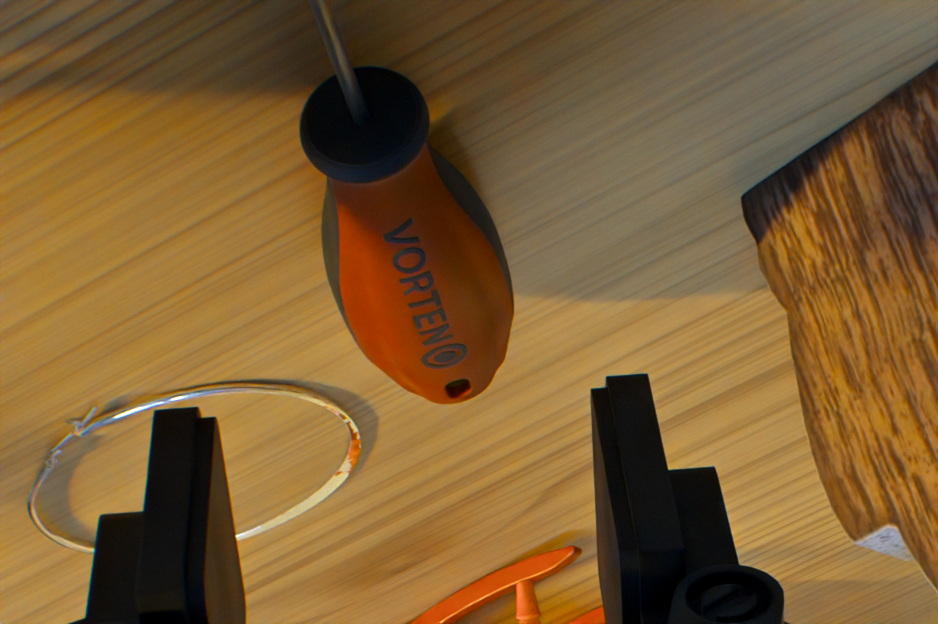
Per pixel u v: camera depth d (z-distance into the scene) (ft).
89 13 1.019
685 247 1.351
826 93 1.253
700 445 1.591
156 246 1.189
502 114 1.179
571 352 1.420
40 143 1.088
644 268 1.358
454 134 1.182
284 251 1.229
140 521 0.905
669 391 1.506
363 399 1.394
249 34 1.064
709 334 1.454
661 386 1.496
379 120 1.071
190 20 1.043
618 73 1.179
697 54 1.185
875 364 1.251
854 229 1.271
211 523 0.876
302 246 1.230
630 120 1.219
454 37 1.112
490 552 1.641
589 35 1.143
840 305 1.269
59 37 1.027
